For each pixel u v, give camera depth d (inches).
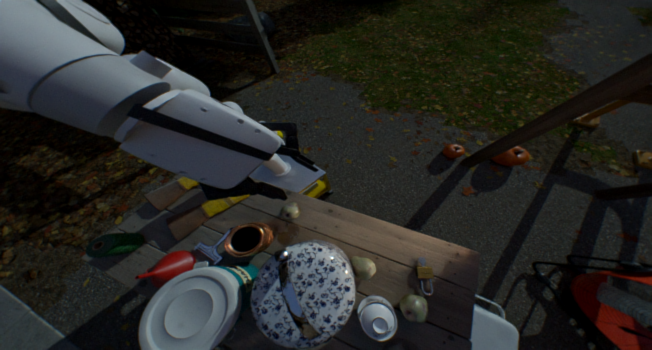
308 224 25.98
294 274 15.58
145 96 5.26
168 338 14.37
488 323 31.70
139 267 23.80
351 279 15.78
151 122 4.89
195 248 24.43
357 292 21.39
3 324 44.16
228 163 6.79
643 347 33.95
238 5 75.45
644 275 30.68
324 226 25.72
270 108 85.97
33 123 87.43
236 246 22.57
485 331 31.15
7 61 3.49
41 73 3.73
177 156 5.93
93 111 4.31
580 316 39.71
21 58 3.56
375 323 17.59
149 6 90.90
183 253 23.91
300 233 25.33
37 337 42.52
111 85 4.32
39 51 3.67
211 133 5.83
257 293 15.08
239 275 18.84
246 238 24.27
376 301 18.91
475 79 91.86
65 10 4.86
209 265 23.58
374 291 21.29
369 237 24.65
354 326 19.65
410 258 23.03
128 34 88.41
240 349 19.02
